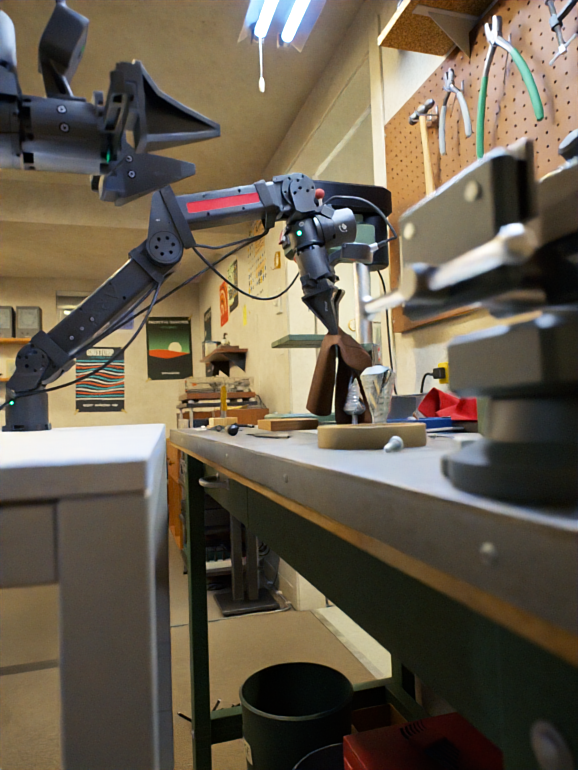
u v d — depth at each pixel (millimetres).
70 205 2968
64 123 438
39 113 432
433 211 225
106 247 3386
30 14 1719
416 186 1398
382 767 712
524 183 190
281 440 672
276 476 450
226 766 1408
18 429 825
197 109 2290
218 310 4302
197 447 905
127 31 1811
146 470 236
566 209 211
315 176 2605
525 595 174
